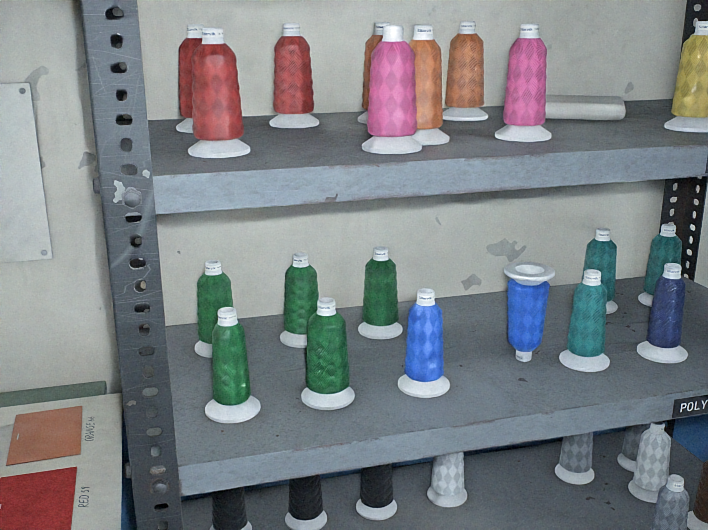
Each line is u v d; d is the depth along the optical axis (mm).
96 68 578
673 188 1170
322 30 966
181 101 828
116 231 617
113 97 587
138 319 644
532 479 1130
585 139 770
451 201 1081
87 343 1007
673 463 1167
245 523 1006
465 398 814
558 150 712
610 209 1153
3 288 959
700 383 843
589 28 1058
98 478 798
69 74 906
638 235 1179
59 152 929
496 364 891
